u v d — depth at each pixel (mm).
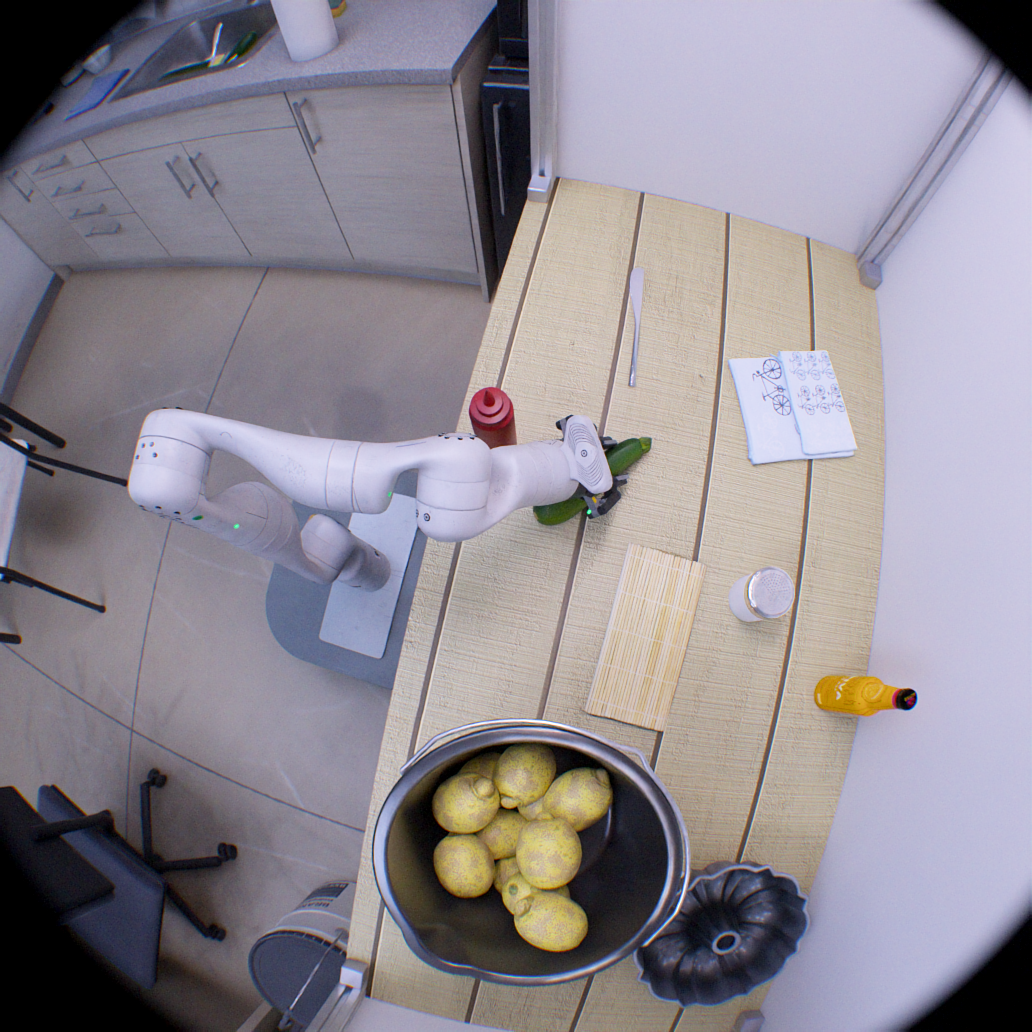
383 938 679
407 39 868
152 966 813
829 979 513
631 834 646
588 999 651
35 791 1302
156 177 1198
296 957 907
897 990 371
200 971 1175
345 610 1196
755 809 731
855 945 506
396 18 900
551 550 828
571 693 780
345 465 529
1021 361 495
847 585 811
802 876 698
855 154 728
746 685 779
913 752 585
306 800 1368
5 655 1428
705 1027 624
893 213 790
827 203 866
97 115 898
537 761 648
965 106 495
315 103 968
